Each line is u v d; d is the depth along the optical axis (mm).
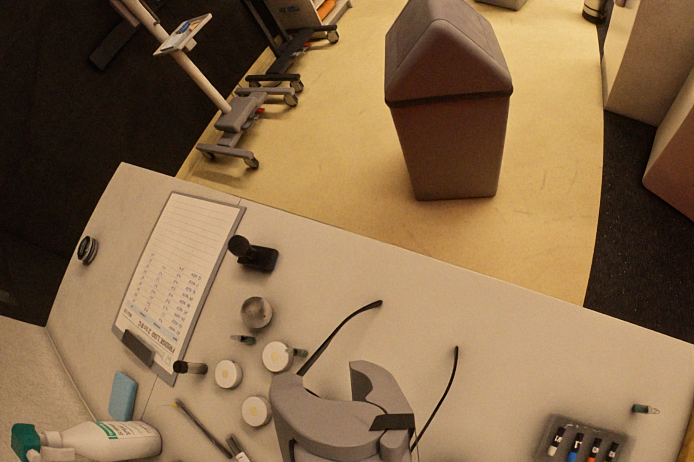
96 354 516
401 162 1522
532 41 1567
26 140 1027
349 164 1618
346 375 359
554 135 1309
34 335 560
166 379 434
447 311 351
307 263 433
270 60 2303
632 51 889
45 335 601
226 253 488
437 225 1344
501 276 1176
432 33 640
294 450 150
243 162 1899
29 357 470
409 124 946
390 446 132
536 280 1121
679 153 783
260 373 394
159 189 624
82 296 602
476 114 863
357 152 1632
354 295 394
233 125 1735
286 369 382
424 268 379
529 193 1256
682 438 192
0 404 294
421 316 358
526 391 288
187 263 505
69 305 614
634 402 236
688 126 677
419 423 312
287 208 1640
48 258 1184
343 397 350
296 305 414
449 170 1154
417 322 357
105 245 632
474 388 309
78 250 627
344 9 2262
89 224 704
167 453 387
